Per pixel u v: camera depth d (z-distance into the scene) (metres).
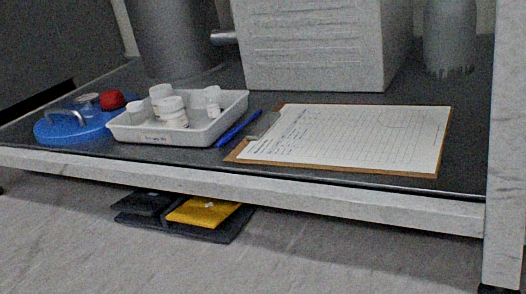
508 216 0.501
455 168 0.608
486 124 0.698
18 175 1.149
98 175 0.822
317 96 0.912
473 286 0.602
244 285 0.675
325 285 0.648
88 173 0.833
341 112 0.815
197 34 1.103
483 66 0.904
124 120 0.899
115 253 0.797
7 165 0.952
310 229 0.764
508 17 0.411
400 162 0.636
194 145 0.792
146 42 1.110
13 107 1.681
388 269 0.654
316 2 0.838
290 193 0.635
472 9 0.829
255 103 0.936
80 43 1.541
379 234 0.724
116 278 0.738
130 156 0.813
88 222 0.900
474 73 0.880
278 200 0.652
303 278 0.667
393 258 0.672
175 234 0.816
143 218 0.857
